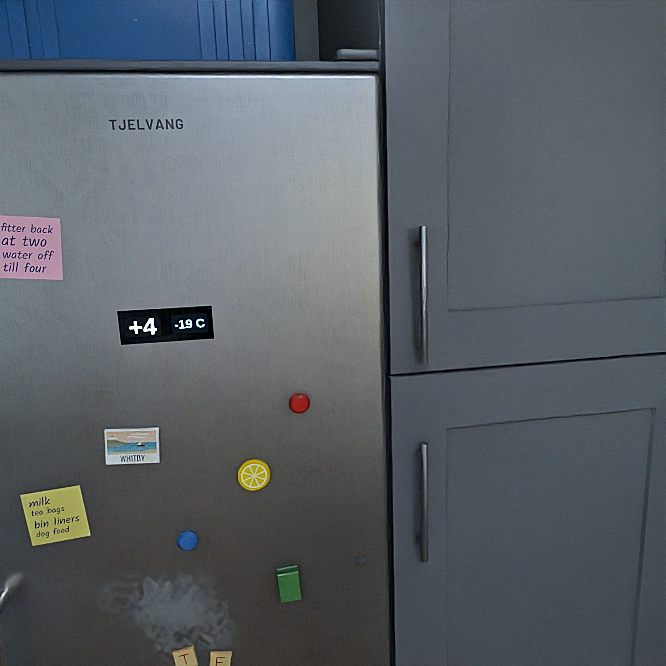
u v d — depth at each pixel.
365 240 0.747
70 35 0.783
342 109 0.709
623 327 0.958
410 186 0.849
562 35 0.850
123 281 0.706
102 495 0.755
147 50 0.805
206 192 0.702
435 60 0.819
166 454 0.759
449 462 0.960
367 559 0.843
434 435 0.937
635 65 0.878
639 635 1.097
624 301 0.948
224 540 0.798
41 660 0.787
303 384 0.772
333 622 0.854
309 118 0.705
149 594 0.794
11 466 0.727
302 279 0.743
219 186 0.703
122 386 0.731
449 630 1.028
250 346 0.749
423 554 0.943
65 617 0.780
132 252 0.701
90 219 0.685
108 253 0.696
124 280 0.706
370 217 0.742
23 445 0.725
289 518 0.808
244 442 0.774
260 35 0.826
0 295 0.685
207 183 0.700
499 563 1.017
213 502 0.784
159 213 0.697
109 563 0.776
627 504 1.040
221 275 0.725
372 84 0.710
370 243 0.749
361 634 0.867
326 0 1.203
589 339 0.951
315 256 0.740
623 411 0.999
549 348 0.942
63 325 0.704
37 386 0.713
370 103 0.714
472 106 0.848
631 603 1.087
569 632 1.075
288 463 0.791
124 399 0.735
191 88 0.675
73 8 0.778
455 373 0.922
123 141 0.674
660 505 1.044
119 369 0.726
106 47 0.794
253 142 0.699
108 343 0.717
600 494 1.025
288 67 0.690
